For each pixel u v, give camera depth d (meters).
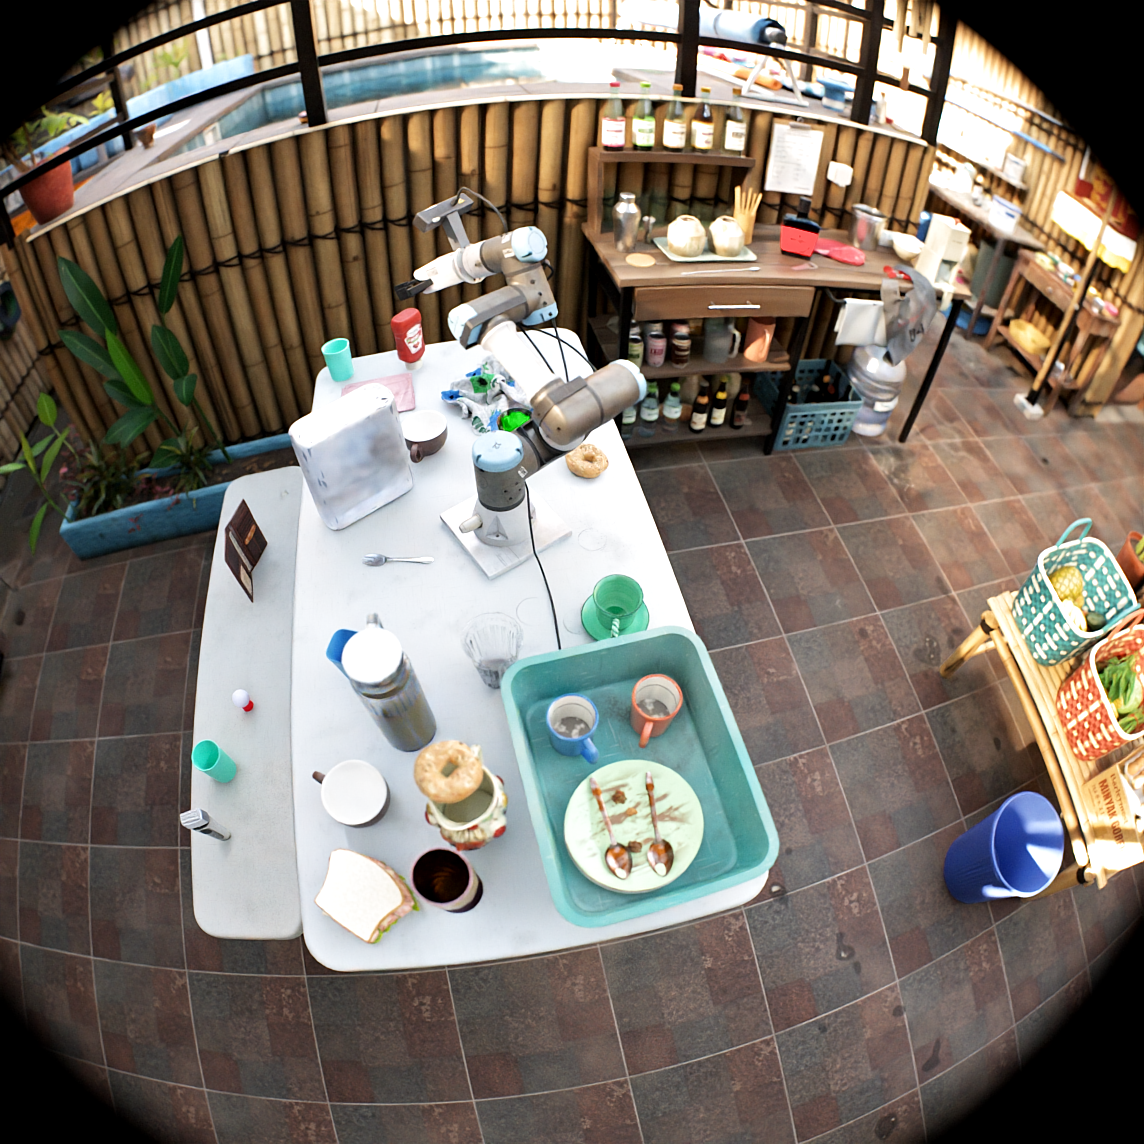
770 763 1.691
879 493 2.311
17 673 1.858
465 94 1.602
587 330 2.288
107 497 2.104
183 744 1.733
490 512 1.163
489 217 1.887
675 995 1.313
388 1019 1.277
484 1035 1.260
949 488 2.336
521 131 1.635
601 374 0.914
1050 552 1.355
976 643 1.625
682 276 1.685
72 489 2.029
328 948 0.788
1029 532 2.188
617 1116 1.105
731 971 1.340
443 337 2.289
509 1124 1.097
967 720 1.712
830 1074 1.110
